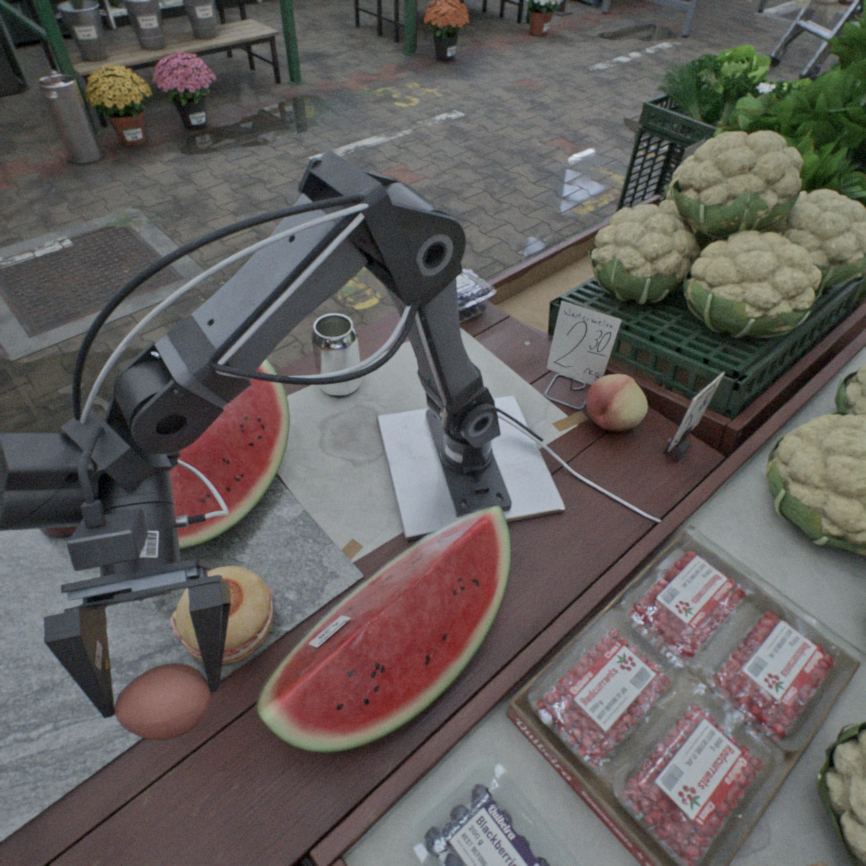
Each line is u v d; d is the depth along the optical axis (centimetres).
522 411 91.5
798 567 70.2
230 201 300.1
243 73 418.2
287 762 59.0
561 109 389.9
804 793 54.8
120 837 54.6
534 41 482.5
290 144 345.0
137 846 54.2
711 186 86.5
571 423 90.1
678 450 87.1
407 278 50.1
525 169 331.8
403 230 46.2
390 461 83.0
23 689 62.5
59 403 205.5
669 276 91.3
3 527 44.7
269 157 333.4
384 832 52.0
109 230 279.2
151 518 50.1
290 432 87.5
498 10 539.1
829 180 126.1
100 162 324.2
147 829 55.0
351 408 91.0
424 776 53.4
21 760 58.2
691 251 91.9
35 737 59.6
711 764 50.9
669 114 213.9
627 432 89.2
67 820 55.3
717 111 217.7
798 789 55.0
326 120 368.9
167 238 275.8
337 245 43.1
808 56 475.1
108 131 350.3
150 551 49.3
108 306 38.6
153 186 308.2
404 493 79.5
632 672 55.9
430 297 54.3
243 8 396.6
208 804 56.5
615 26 515.6
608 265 93.8
